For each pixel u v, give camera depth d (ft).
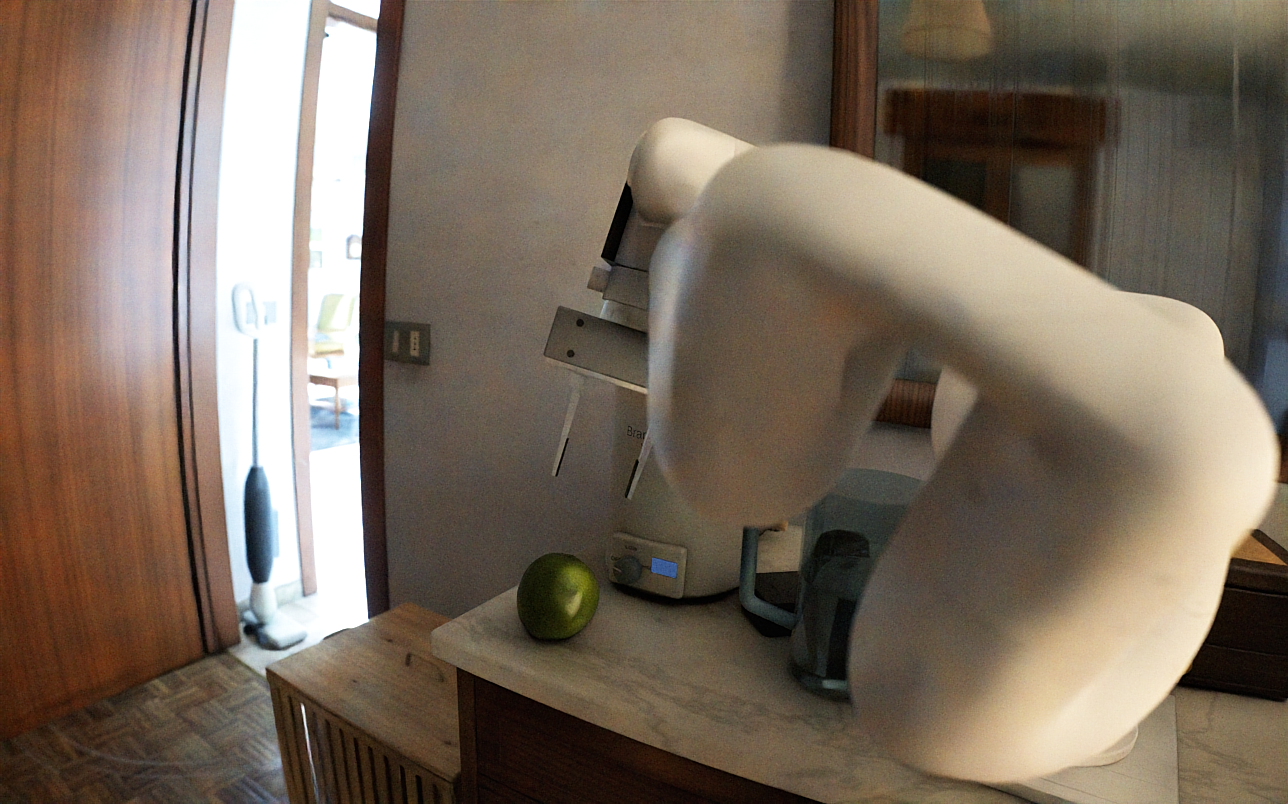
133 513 5.300
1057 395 0.454
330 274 26.322
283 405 7.211
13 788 3.783
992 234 0.568
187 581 5.863
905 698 0.650
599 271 1.774
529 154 3.483
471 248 3.747
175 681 5.623
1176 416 0.413
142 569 5.413
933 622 0.602
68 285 4.528
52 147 4.186
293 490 7.472
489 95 3.562
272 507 6.540
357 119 20.037
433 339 3.970
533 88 3.419
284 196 6.777
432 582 4.255
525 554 3.839
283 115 6.546
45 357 4.437
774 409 0.704
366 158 4.023
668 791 1.602
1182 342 0.474
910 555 0.644
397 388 4.173
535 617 1.787
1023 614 0.524
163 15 4.737
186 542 5.830
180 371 5.655
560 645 1.850
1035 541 0.498
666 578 2.096
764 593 2.007
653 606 2.131
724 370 0.706
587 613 1.820
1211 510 0.404
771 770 1.397
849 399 0.700
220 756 4.748
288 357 7.184
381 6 3.833
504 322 3.697
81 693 4.861
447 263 3.847
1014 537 0.514
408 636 3.775
